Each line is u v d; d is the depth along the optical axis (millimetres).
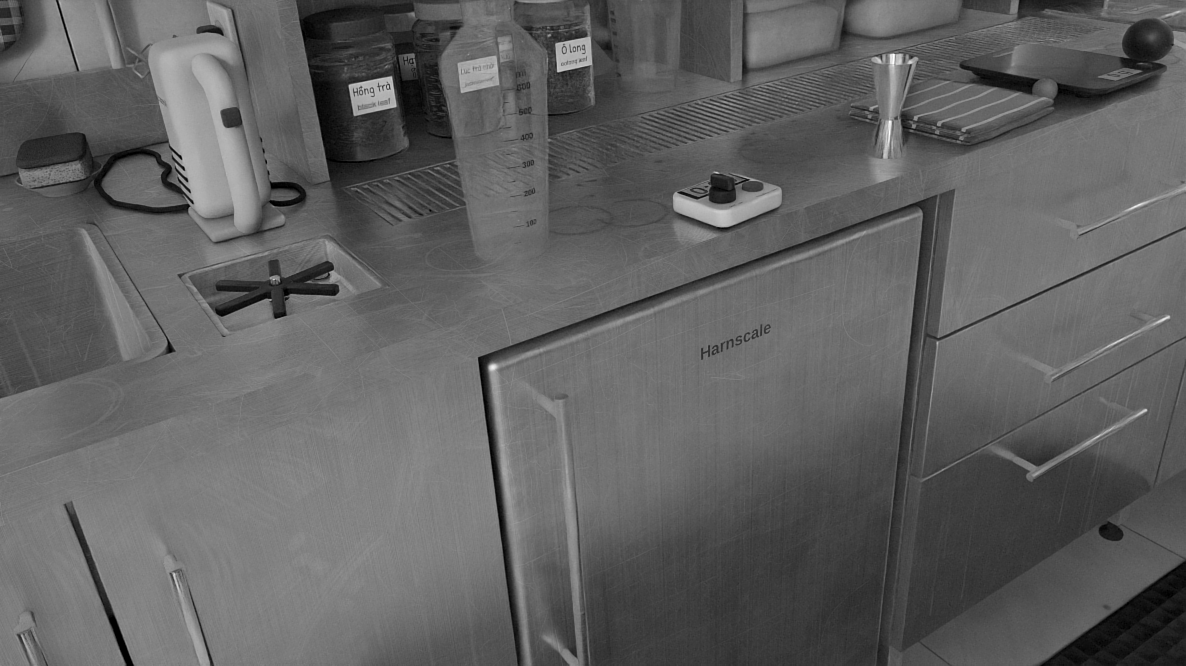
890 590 1364
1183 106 1244
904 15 1503
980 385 1246
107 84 1187
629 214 944
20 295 1002
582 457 917
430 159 1126
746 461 1052
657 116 1224
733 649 1168
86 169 1066
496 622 929
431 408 799
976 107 1118
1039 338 1283
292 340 758
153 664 745
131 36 1199
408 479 812
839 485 1163
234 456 719
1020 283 1210
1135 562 1715
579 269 841
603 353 884
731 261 907
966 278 1143
